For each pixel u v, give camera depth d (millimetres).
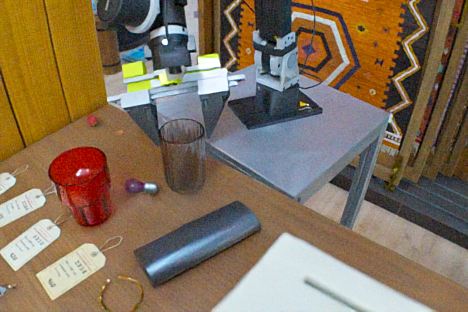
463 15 1146
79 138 655
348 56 1568
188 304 395
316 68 1711
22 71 571
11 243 446
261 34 741
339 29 1529
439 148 1656
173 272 410
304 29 1642
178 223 496
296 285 168
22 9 521
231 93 942
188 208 520
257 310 157
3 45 520
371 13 1392
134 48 3467
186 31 497
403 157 1614
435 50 1286
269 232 486
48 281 404
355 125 832
